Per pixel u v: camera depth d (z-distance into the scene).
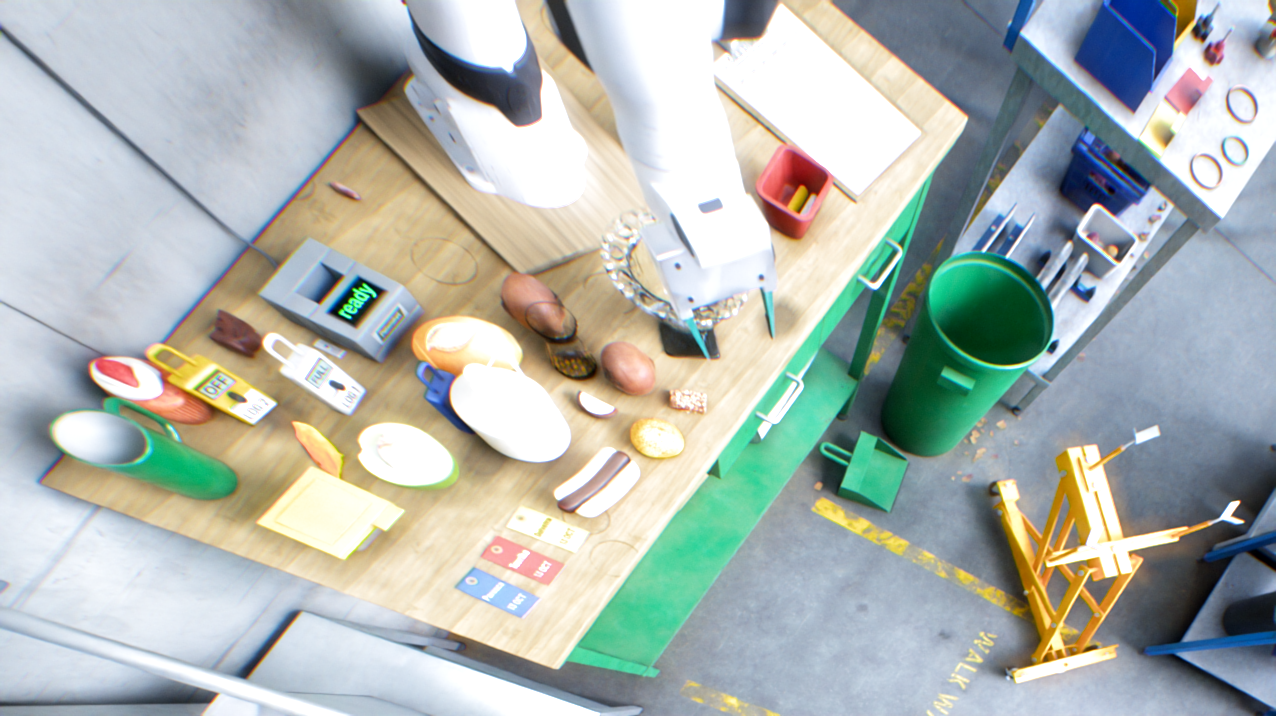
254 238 0.593
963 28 1.639
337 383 0.583
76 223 0.482
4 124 0.423
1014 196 1.528
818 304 0.763
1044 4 0.898
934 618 1.786
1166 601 2.050
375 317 0.593
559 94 0.647
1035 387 1.651
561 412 0.686
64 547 0.615
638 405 0.710
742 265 0.471
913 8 1.592
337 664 0.945
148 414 0.542
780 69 0.718
